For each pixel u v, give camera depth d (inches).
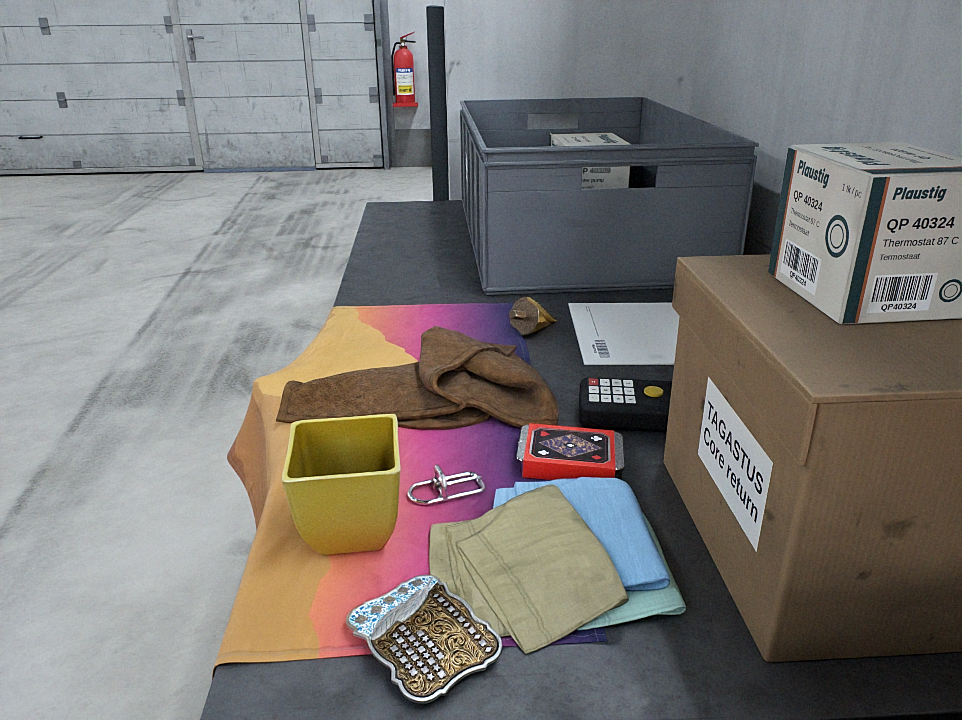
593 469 27.25
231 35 222.53
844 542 18.38
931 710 18.66
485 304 44.01
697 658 20.21
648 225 44.40
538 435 29.16
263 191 213.65
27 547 73.47
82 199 206.78
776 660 19.98
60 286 142.29
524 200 43.18
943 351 18.43
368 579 23.03
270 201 202.64
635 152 42.51
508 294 45.63
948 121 33.56
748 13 54.31
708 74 62.61
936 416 16.97
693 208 44.17
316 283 142.49
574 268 45.18
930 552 18.69
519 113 63.41
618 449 28.36
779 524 18.83
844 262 19.55
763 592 19.94
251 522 76.70
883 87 38.32
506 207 43.28
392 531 23.42
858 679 19.53
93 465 86.53
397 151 241.74
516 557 22.62
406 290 46.44
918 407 16.83
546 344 38.89
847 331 19.60
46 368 109.95
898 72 37.05
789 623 19.43
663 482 27.62
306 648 20.60
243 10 219.91
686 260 25.10
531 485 26.17
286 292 138.17
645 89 66.56
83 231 177.16
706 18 62.63
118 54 222.88
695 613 21.69
